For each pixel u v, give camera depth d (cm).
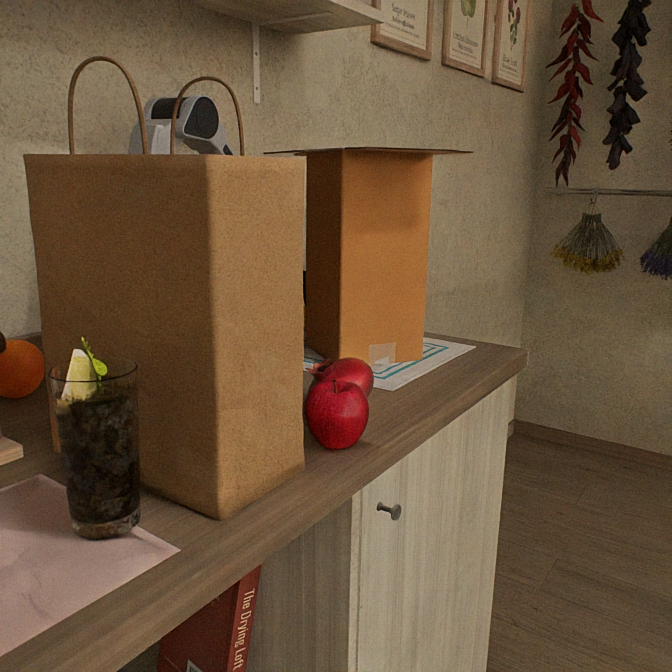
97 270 59.1
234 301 54.0
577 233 254.0
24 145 87.3
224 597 80.7
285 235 58.6
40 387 89.8
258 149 126.2
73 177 58.3
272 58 125.5
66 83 90.9
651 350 260.3
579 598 184.3
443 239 205.0
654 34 237.9
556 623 173.8
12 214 87.4
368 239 96.3
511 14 220.5
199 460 56.5
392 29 158.7
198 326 53.0
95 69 94.3
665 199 246.5
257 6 107.5
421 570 94.2
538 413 293.5
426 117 182.5
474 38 198.8
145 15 100.0
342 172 92.2
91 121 95.1
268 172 55.7
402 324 102.3
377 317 100.2
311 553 79.0
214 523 56.1
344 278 96.2
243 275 54.7
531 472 261.8
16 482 62.7
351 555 75.4
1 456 66.0
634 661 160.8
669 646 166.2
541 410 292.4
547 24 255.0
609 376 271.9
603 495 244.0
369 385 80.8
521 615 176.7
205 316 52.2
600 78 251.1
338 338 98.7
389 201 96.1
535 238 278.2
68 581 47.9
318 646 81.6
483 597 123.3
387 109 164.2
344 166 92.0
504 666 158.3
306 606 81.4
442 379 96.5
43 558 50.6
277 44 126.0
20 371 82.2
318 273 104.6
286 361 61.8
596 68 251.2
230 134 119.2
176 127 85.6
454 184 205.4
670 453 264.0
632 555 205.7
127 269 56.6
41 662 40.1
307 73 135.1
